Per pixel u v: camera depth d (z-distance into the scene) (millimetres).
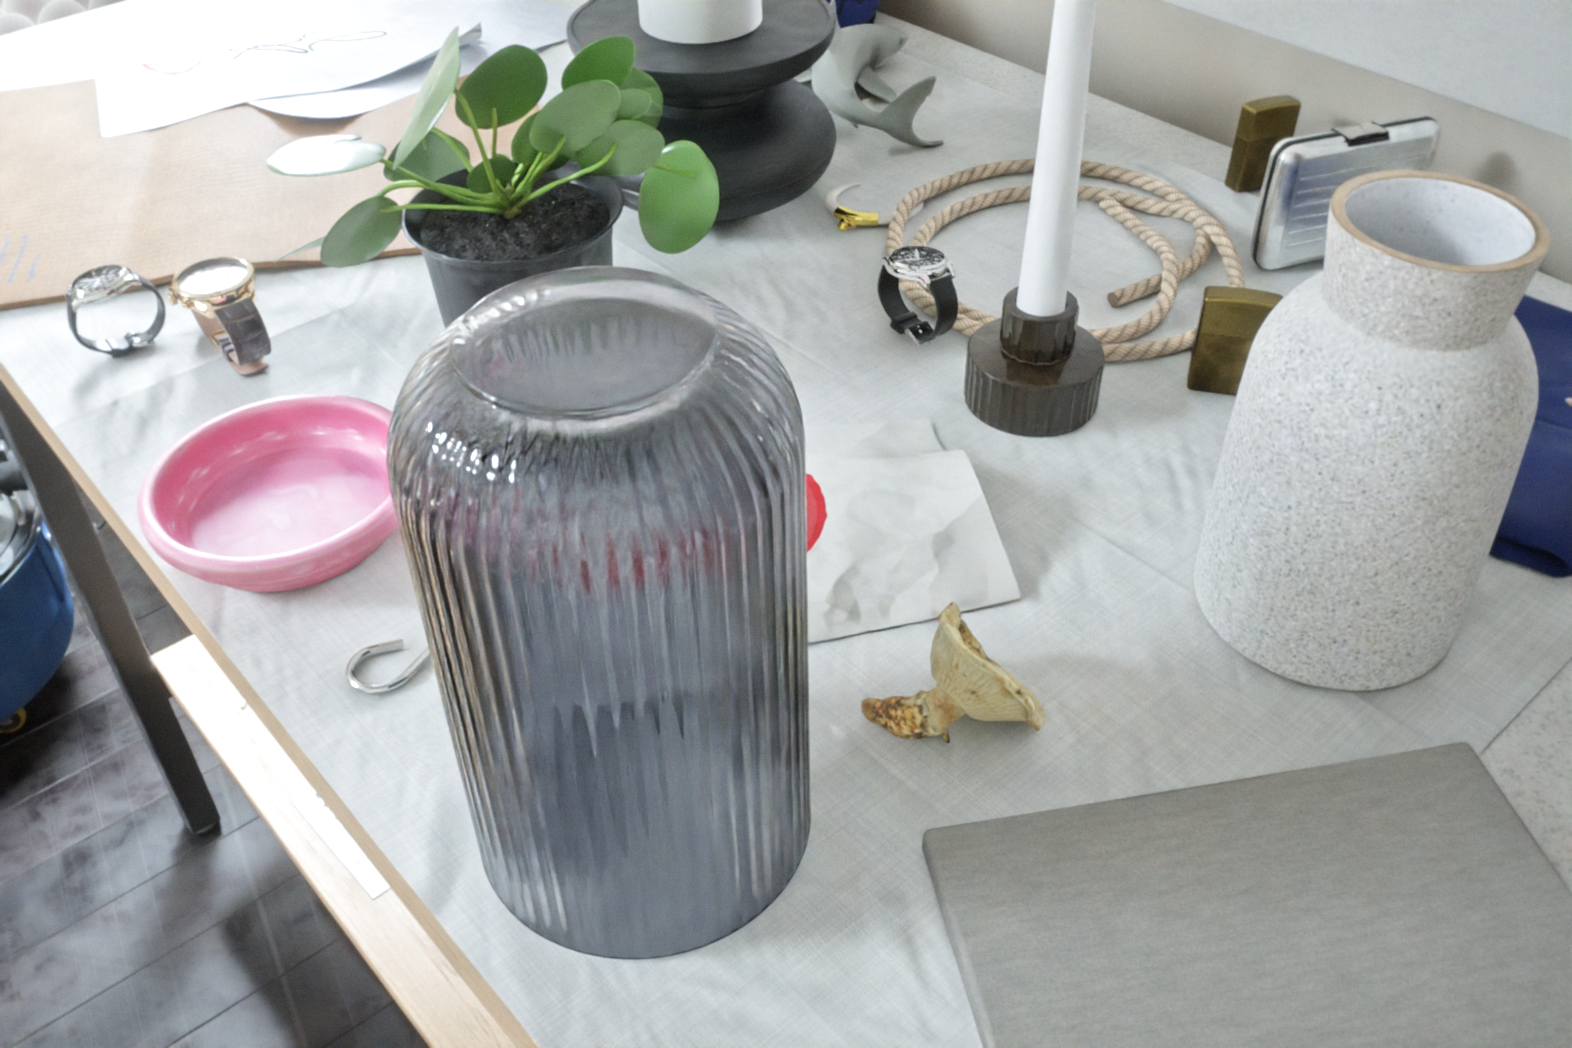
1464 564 514
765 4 825
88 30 1126
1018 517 636
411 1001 1155
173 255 817
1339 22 829
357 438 667
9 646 1597
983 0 1050
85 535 1315
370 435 663
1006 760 529
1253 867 475
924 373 725
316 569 586
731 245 829
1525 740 531
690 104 801
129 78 1030
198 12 1148
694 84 752
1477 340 470
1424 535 497
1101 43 985
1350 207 496
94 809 1627
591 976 463
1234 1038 427
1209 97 937
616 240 837
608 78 655
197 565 579
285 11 1141
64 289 798
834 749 535
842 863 495
